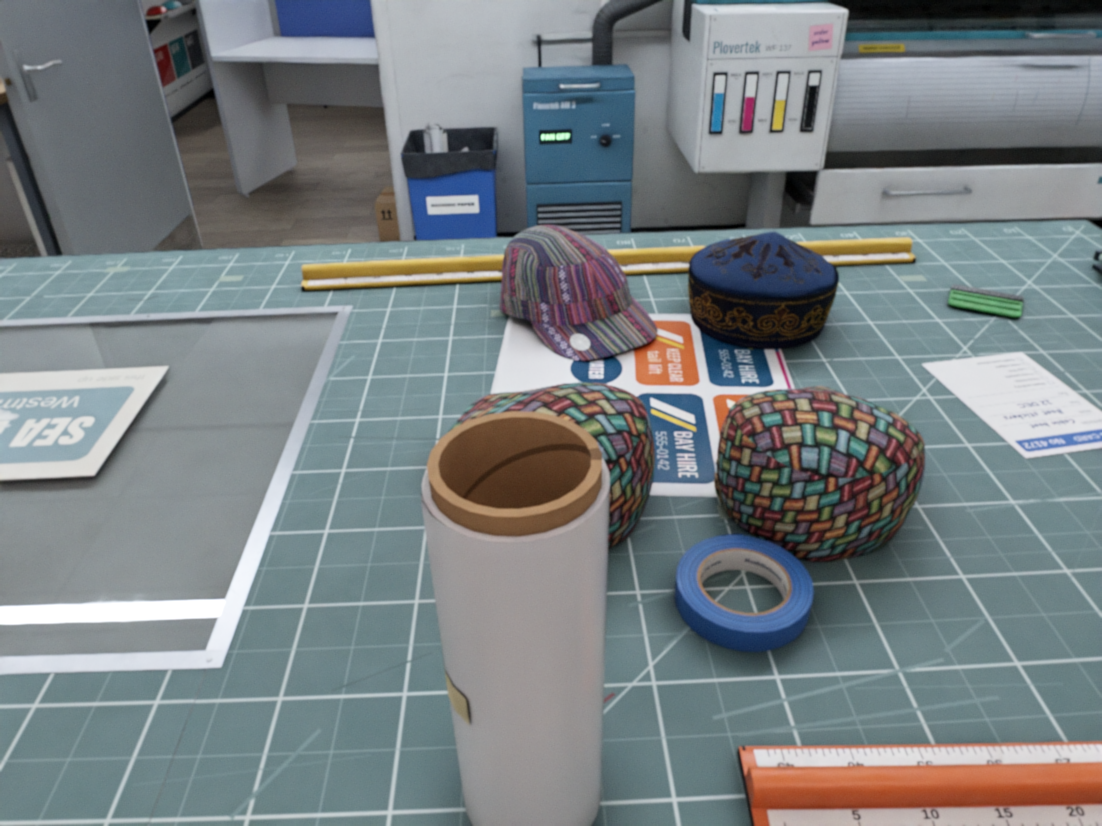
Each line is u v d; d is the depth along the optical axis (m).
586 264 1.111
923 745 0.585
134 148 3.052
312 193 4.521
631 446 0.752
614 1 3.042
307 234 3.992
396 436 0.946
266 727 0.622
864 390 1.005
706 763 0.589
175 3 5.547
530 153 3.095
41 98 2.481
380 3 3.113
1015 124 2.814
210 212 4.307
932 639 0.678
